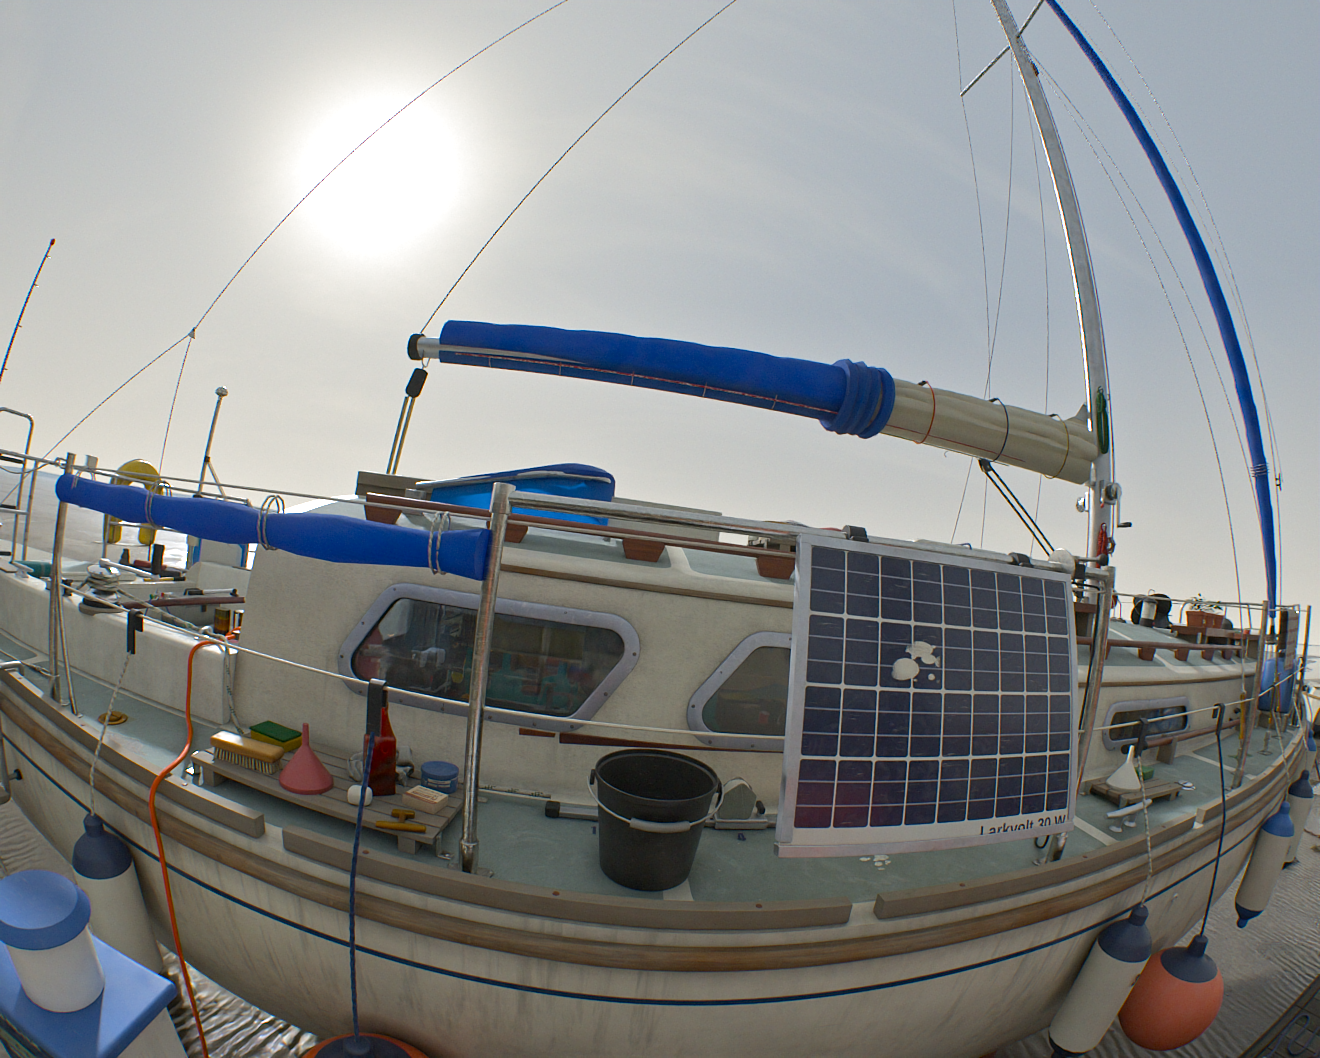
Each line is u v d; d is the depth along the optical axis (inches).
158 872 24.30
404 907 25.33
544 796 39.99
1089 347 98.75
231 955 25.07
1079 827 38.40
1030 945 29.30
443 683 44.43
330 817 30.85
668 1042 26.60
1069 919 29.79
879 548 30.78
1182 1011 25.03
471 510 51.38
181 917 24.67
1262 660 40.30
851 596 29.69
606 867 31.72
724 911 27.22
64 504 29.11
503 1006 25.76
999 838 25.78
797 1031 27.43
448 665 44.85
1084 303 99.53
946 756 27.26
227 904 24.55
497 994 25.71
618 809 30.58
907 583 30.39
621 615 47.64
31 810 26.03
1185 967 28.74
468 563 28.60
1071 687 29.55
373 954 25.19
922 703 28.13
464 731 43.44
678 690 46.87
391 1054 22.78
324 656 42.82
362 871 25.76
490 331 79.98
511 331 80.30
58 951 7.71
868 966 27.71
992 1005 29.57
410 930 24.69
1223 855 35.47
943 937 27.51
